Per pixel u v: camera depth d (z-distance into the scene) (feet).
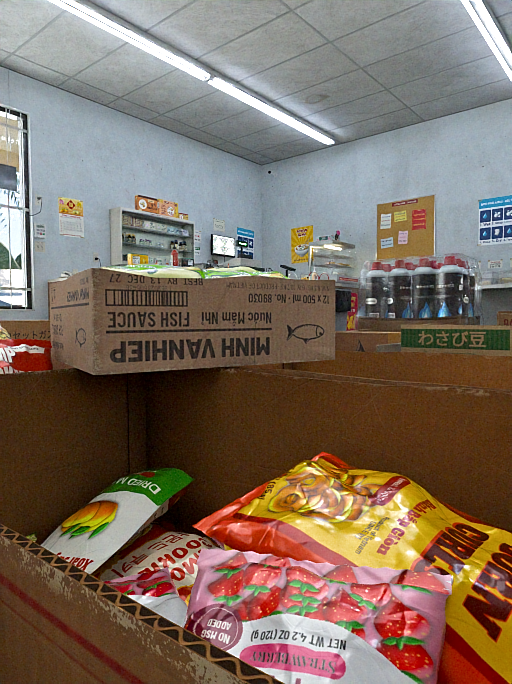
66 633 0.397
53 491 2.061
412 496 1.211
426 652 0.818
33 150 16.919
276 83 17.281
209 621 0.910
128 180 19.953
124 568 1.696
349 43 14.790
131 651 0.341
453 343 2.886
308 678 0.774
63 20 13.585
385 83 17.329
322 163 24.031
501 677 0.845
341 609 0.861
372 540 1.072
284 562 1.025
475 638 0.887
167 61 15.176
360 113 19.854
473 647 0.878
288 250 25.559
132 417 2.352
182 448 2.259
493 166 19.040
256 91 17.891
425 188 20.791
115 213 19.032
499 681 0.840
